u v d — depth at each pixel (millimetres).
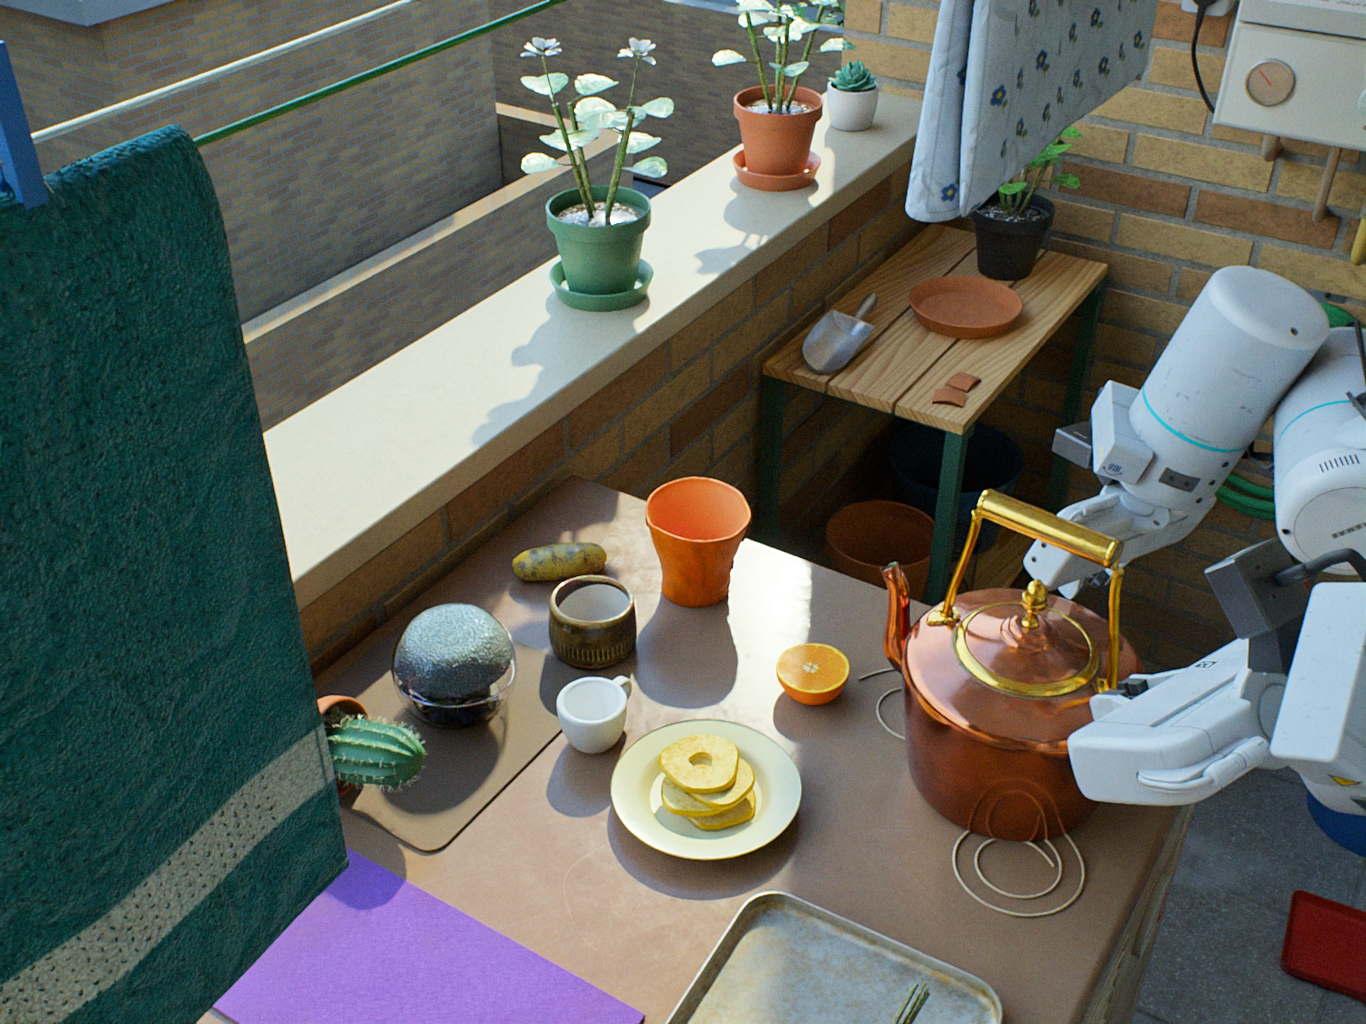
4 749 562
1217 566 762
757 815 1253
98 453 558
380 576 1483
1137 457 1178
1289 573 752
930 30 2367
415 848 1230
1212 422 1140
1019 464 2507
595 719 1343
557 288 1794
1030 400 2614
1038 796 1184
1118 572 1119
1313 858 2362
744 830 1230
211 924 704
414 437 1550
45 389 528
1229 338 1099
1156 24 2171
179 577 617
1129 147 2287
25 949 609
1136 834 1246
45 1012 631
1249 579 751
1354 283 2201
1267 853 2369
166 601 614
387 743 1216
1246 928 2245
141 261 544
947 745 1189
